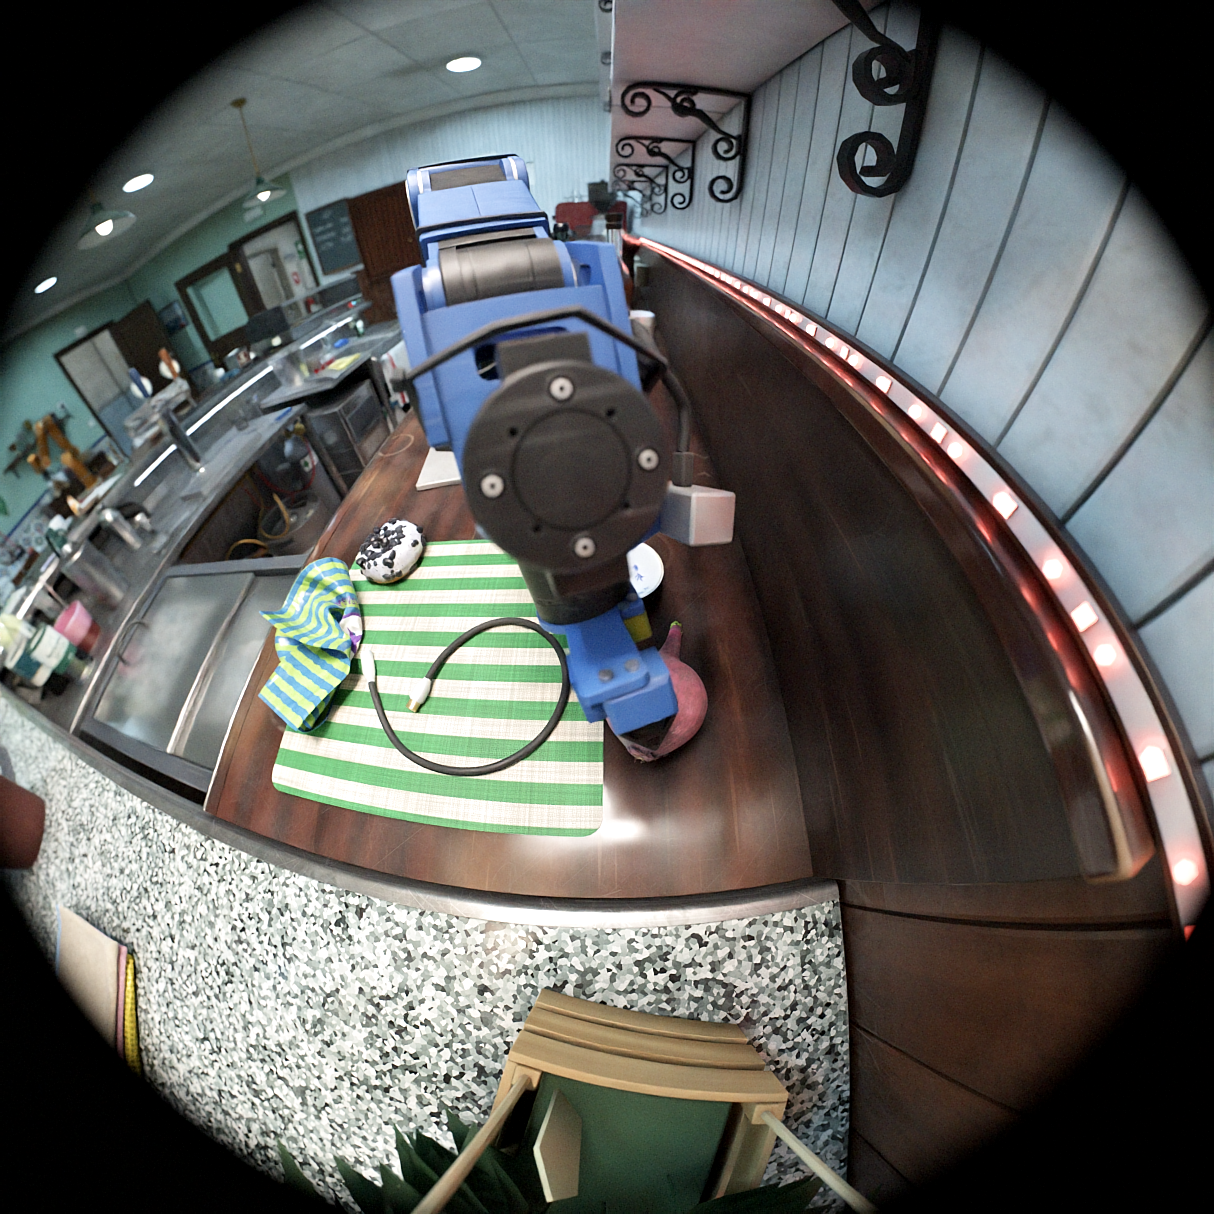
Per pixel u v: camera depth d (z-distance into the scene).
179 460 0.982
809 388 0.224
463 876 0.212
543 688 0.299
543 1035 0.115
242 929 0.155
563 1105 0.082
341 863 0.211
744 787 0.250
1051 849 0.059
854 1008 0.138
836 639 0.214
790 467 0.269
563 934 0.188
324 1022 0.127
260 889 0.178
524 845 0.228
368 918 0.182
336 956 0.161
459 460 0.121
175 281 1.731
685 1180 0.055
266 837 0.214
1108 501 0.059
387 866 0.210
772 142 0.198
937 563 0.129
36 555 0.991
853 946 0.163
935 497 0.117
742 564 0.379
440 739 0.271
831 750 0.210
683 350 0.628
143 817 0.184
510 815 0.238
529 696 0.294
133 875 0.147
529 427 0.084
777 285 0.272
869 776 0.168
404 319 0.094
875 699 0.171
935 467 0.120
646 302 1.170
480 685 0.300
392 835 0.225
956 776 0.109
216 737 0.458
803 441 0.244
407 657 0.314
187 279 1.792
